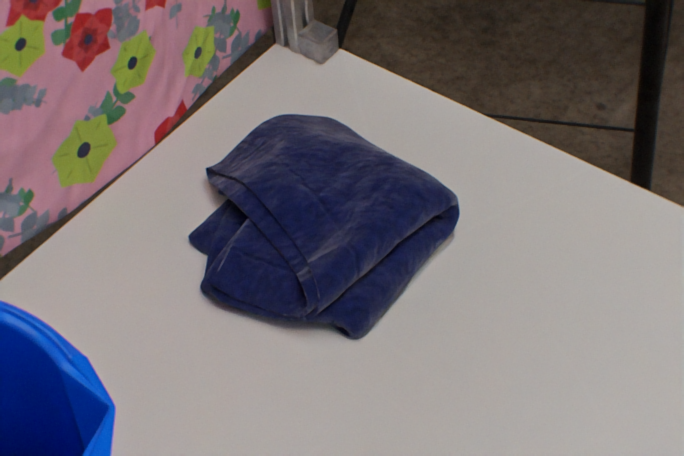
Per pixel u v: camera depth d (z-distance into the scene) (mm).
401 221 1370
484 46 2750
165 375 1347
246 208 1408
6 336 1061
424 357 1339
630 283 1376
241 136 1534
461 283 1390
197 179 1500
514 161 1485
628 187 1452
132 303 1403
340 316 1342
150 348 1368
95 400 1010
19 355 1068
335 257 1343
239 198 1416
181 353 1361
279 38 1610
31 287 1425
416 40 2773
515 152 1492
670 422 1277
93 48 1407
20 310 1051
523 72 2698
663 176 2513
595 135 2585
